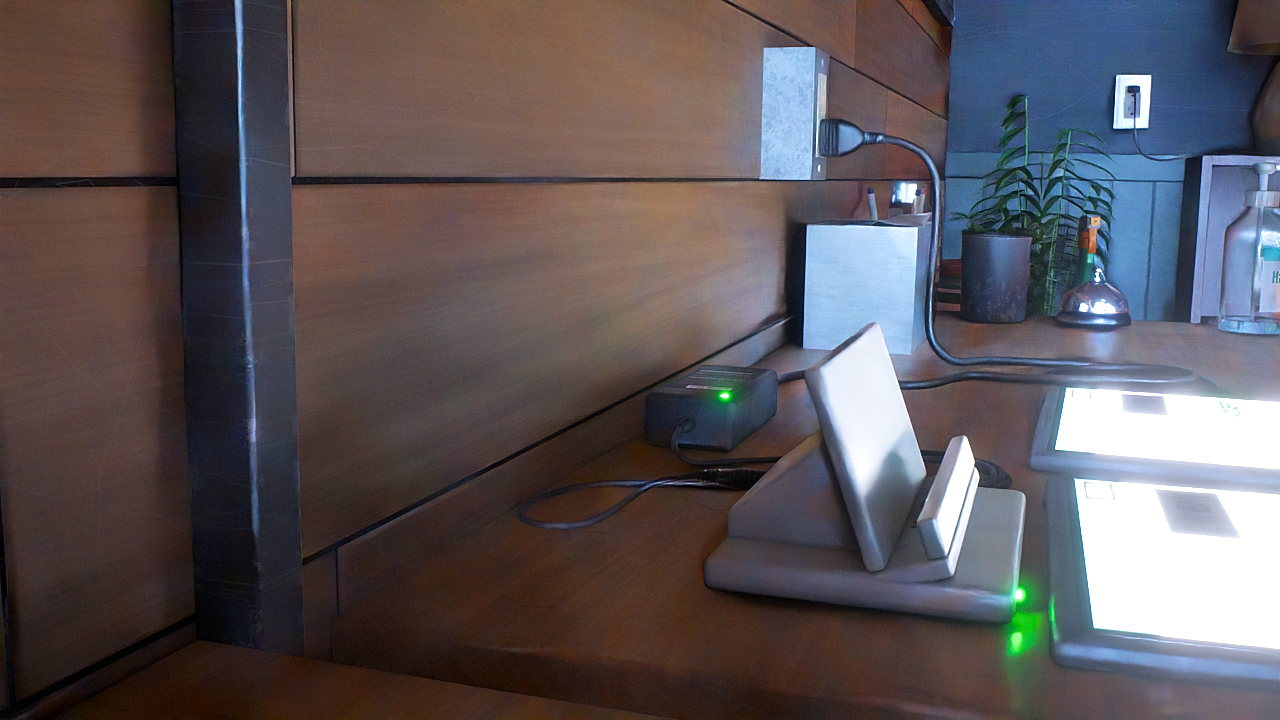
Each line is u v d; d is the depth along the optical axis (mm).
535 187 613
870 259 1151
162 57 353
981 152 2778
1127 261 2715
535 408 630
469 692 344
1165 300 2700
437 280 521
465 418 554
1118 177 2689
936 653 428
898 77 1925
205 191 358
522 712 331
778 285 1170
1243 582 469
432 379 522
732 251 995
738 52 976
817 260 1167
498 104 568
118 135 338
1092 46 2679
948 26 2510
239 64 349
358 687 346
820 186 1346
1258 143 2435
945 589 450
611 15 701
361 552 475
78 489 332
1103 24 2666
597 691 422
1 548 309
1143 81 2613
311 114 427
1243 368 1094
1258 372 1072
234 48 348
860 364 525
